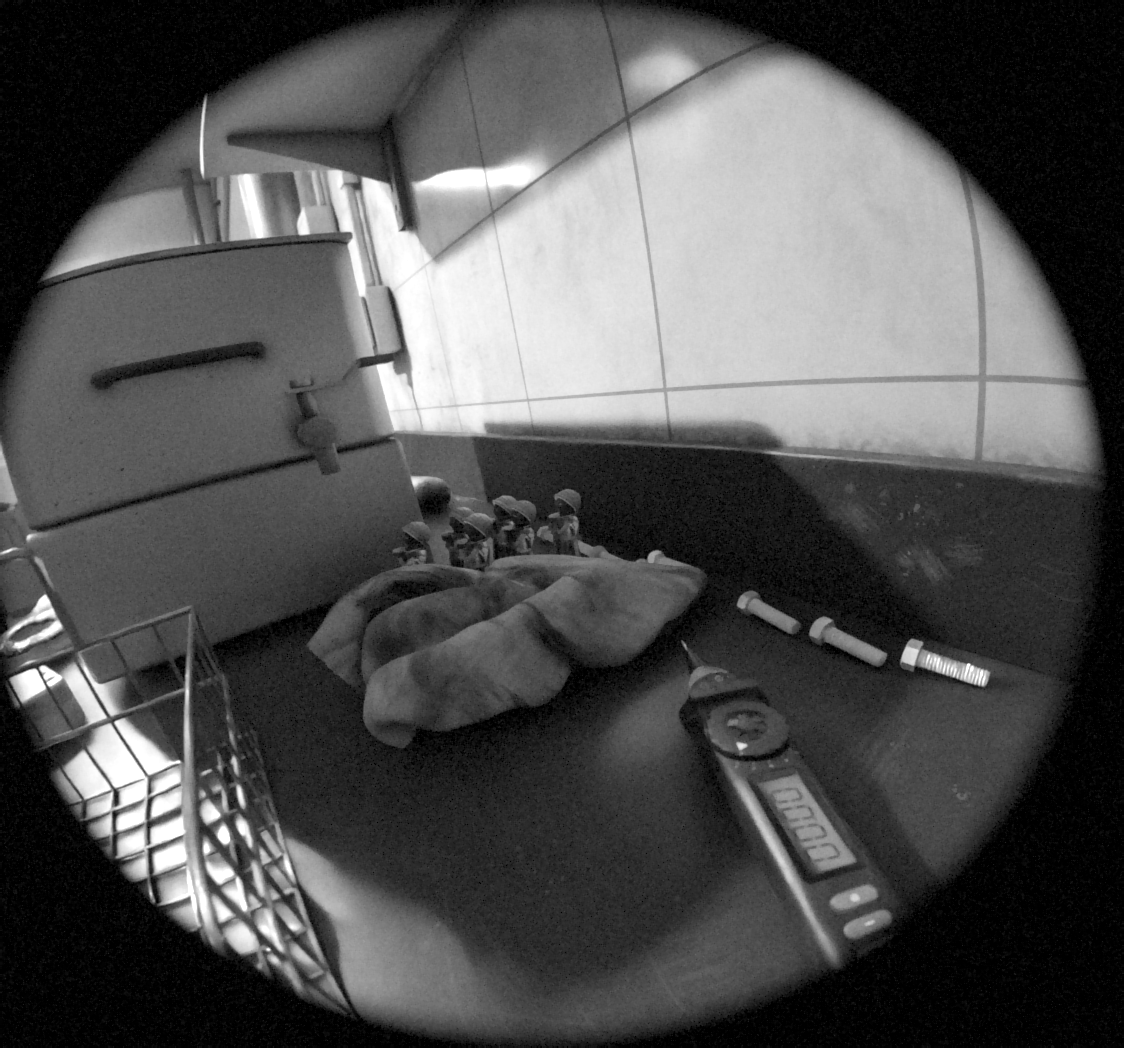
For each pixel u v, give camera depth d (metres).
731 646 0.266
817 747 0.188
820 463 0.260
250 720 0.267
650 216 0.315
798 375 0.271
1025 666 0.196
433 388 0.740
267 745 0.243
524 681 0.226
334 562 0.378
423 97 0.492
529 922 0.140
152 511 0.304
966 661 0.213
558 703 0.245
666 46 0.251
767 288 0.268
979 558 0.204
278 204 0.935
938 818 0.143
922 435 0.226
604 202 0.343
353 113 0.514
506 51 0.361
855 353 0.240
